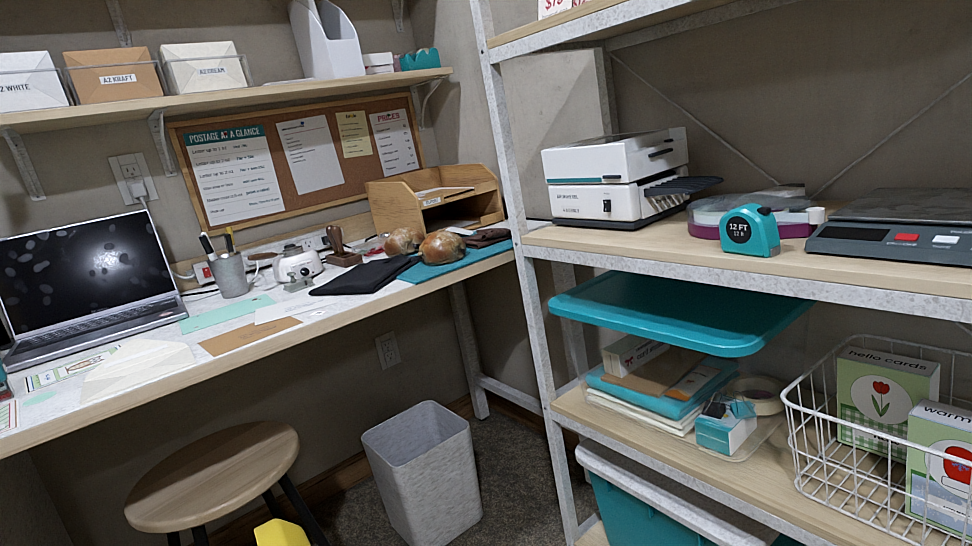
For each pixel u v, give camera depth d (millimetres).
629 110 1125
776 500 748
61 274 1130
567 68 1223
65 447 1239
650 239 822
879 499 718
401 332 1754
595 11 719
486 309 1833
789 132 890
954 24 692
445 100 1642
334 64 1314
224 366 833
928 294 520
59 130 1173
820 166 869
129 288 1188
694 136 1027
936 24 706
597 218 934
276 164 1450
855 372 779
